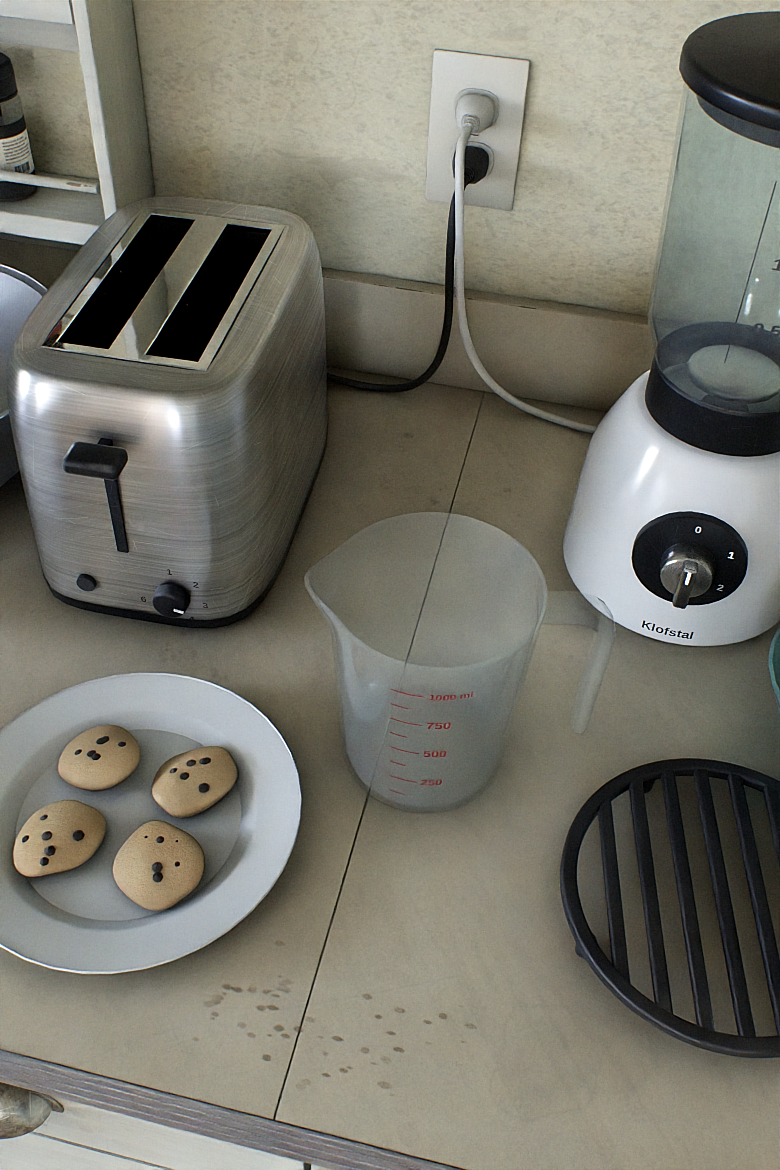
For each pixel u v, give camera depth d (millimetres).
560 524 857
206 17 825
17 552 815
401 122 846
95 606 760
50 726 688
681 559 690
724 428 670
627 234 866
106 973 574
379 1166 546
